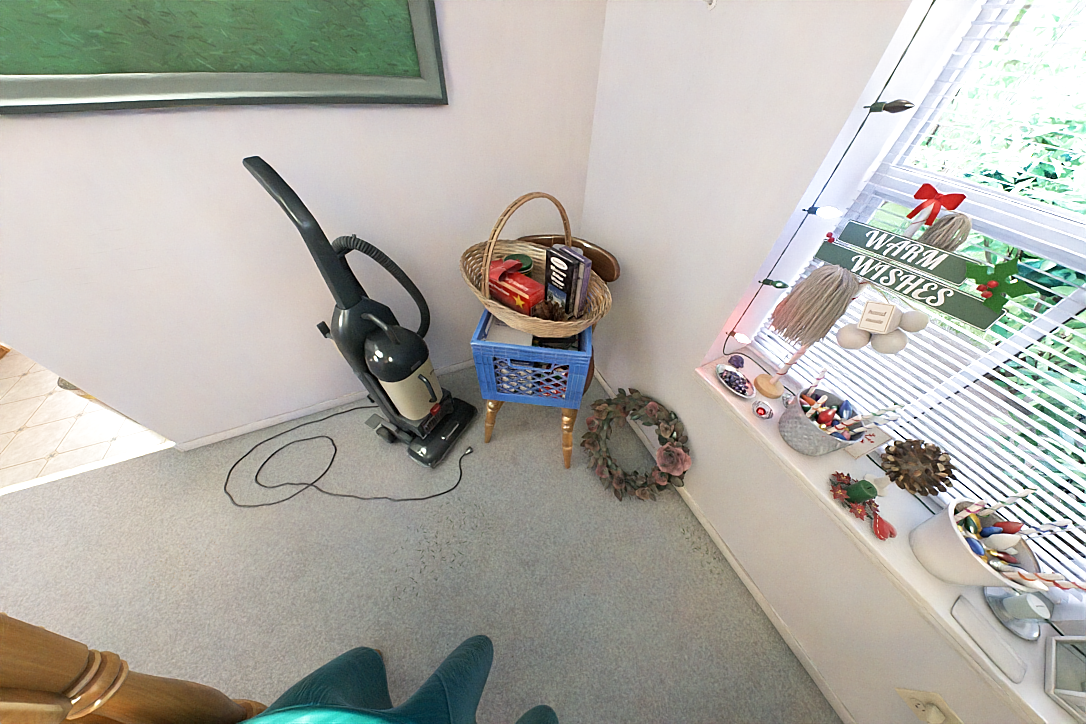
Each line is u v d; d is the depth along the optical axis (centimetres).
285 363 112.3
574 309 83.6
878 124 51.8
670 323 100.0
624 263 114.1
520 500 114.0
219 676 70.8
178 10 51.2
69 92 49.7
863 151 55.5
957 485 60.3
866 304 57.7
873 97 45.8
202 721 31.6
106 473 103.7
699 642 86.1
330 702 30.1
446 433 124.2
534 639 84.5
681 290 91.5
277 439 122.5
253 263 86.7
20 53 45.2
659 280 99.2
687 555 103.8
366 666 41.1
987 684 44.0
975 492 57.1
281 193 66.1
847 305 63.6
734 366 94.7
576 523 109.4
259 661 74.3
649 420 111.4
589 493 117.9
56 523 89.5
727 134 65.4
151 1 48.9
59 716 19.0
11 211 56.4
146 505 98.1
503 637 84.3
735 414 82.9
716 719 73.7
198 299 85.4
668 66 73.4
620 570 99.3
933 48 44.7
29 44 45.1
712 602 93.8
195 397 103.5
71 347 76.3
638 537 107.3
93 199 62.0
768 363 95.4
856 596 64.4
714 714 74.4
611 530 108.5
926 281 51.2
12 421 112.6
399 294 116.5
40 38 45.3
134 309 78.8
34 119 51.1
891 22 38.4
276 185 65.8
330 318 109.5
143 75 53.6
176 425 106.5
